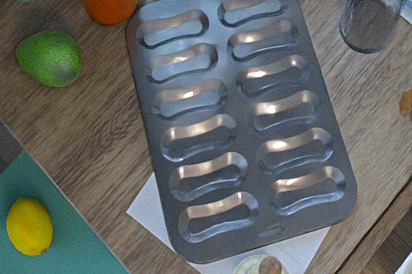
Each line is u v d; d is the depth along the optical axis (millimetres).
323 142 903
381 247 1614
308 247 858
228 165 892
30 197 1188
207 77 925
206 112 908
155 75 936
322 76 926
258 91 926
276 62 934
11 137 1492
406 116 917
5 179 1199
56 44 874
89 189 884
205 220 868
